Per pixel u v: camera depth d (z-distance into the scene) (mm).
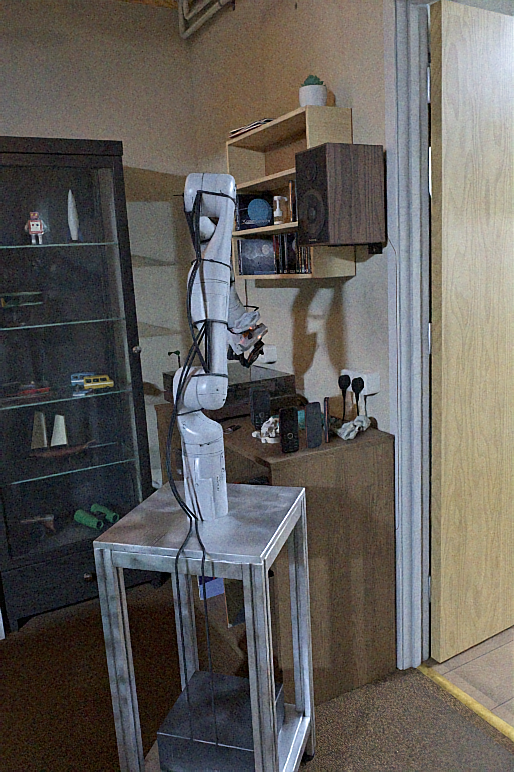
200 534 1277
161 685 1962
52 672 2055
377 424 1910
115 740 1738
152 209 2696
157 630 2265
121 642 1308
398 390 1789
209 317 1294
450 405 1832
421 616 1971
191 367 1322
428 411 1852
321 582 1769
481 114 1729
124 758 1371
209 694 1537
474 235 1783
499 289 1871
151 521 1357
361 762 1614
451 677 1922
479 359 1869
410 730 1715
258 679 1231
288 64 2047
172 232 2755
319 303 2090
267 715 1235
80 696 1930
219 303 1305
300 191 1708
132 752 1360
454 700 1821
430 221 1794
